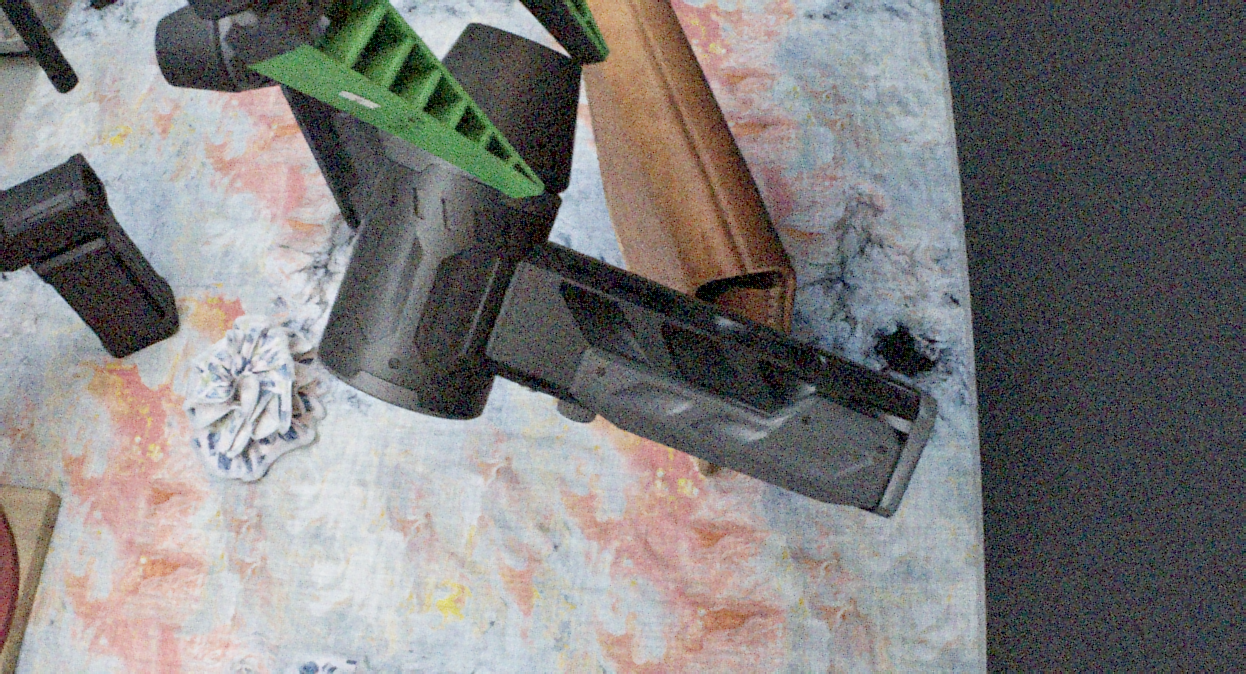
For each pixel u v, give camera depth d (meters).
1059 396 0.526
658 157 0.558
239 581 0.743
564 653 0.694
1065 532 0.500
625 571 0.717
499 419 0.783
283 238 0.889
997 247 0.690
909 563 0.696
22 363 0.860
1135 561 0.396
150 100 0.995
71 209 0.706
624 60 0.590
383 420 0.794
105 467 0.801
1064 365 0.518
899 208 0.833
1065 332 0.519
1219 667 0.305
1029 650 0.551
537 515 0.744
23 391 0.845
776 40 0.934
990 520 0.678
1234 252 0.314
